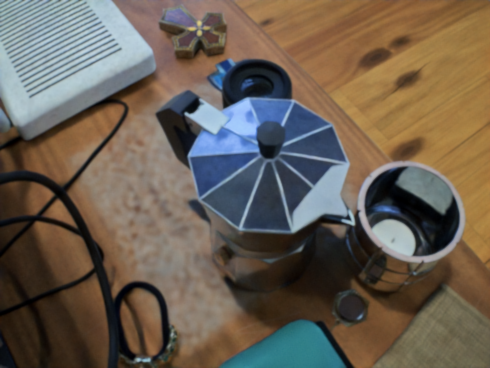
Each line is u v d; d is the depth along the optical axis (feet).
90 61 1.546
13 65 1.549
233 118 1.055
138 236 1.394
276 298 1.310
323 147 1.018
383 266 1.164
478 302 1.295
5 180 0.845
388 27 4.287
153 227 1.408
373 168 1.499
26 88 1.498
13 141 1.537
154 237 1.393
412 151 3.660
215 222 1.060
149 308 1.296
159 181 1.478
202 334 1.264
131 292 1.316
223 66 1.685
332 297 1.310
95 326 1.270
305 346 0.980
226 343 1.253
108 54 1.558
